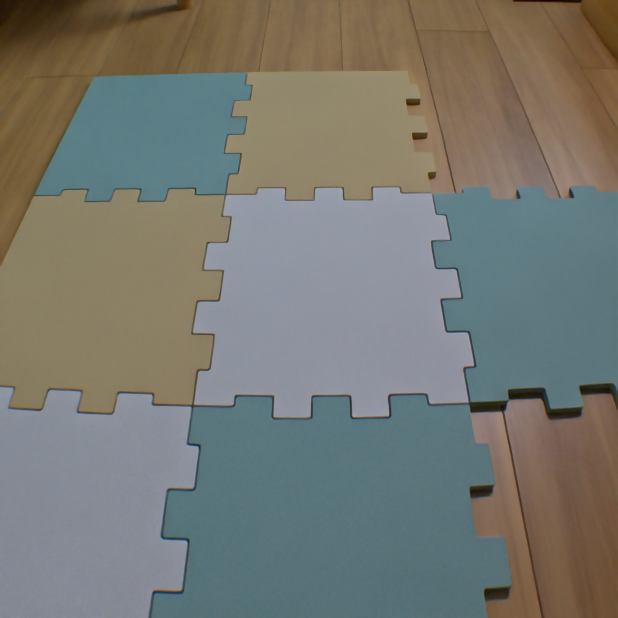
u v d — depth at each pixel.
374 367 0.598
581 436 0.547
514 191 0.804
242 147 0.856
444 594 0.439
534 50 1.085
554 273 0.686
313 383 0.585
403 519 0.485
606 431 0.550
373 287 0.673
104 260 0.700
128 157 0.841
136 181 0.803
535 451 0.538
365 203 0.772
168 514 0.486
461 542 0.470
